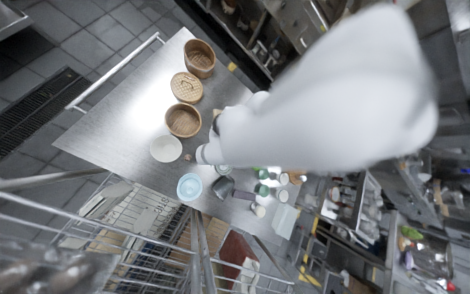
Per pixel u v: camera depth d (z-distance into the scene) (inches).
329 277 49.63
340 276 53.25
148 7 45.27
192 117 18.53
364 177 44.33
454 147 67.21
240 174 21.91
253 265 20.17
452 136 63.49
